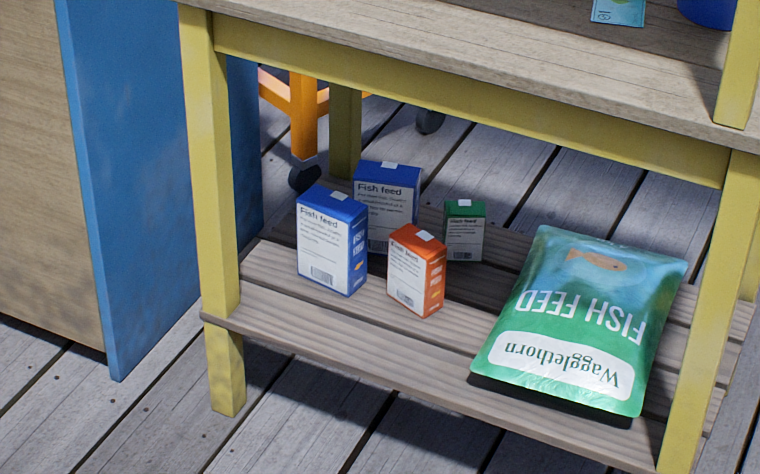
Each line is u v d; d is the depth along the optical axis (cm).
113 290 198.9
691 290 198.2
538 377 173.5
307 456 197.9
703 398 157.0
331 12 151.3
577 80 139.9
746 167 136.1
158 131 197.6
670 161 141.4
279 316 191.2
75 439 199.6
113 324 201.9
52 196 189.9
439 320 191.3
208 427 202.4
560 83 139.3
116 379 209.4
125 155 190.7
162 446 198.8
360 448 201.8
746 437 203.8
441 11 152.1
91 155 182.1
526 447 200.5
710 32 149.8
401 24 149.3
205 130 170.0
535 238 199.8
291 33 155.6
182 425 202.6
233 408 202.6
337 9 152.0
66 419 203.0
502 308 193.9
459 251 201.2
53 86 176.1
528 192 257.9
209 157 172.5
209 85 165.1
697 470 197.3
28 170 189.0
